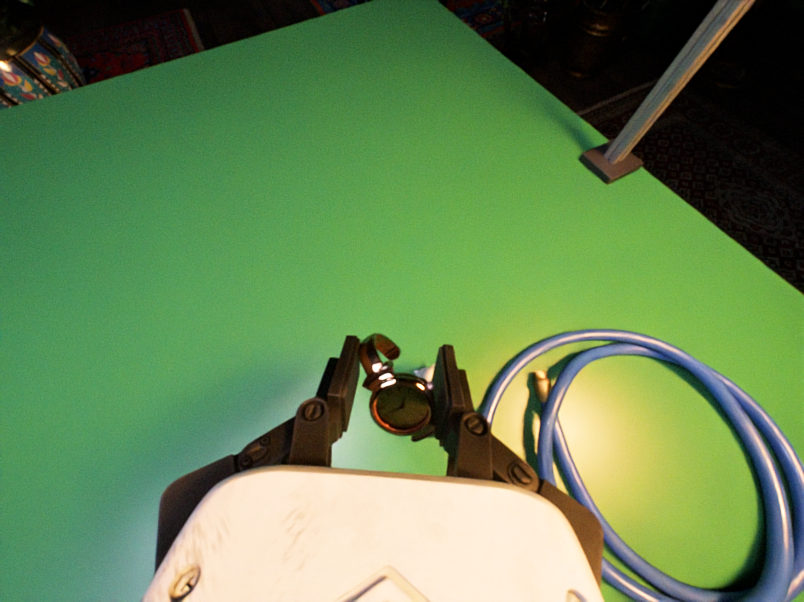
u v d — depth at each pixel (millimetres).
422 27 557
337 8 2095
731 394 256
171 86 508
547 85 1651
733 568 221
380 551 60
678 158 1371
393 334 307
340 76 502
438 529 64
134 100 495
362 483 71
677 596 207
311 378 291
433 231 360
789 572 206
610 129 1470
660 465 249
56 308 336
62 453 272
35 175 428
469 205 374
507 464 99
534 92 463
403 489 70
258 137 445
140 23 2106
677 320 301
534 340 298
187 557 57
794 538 223
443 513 67
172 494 83
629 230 349
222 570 55
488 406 263
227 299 332
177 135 454
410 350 299
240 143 441
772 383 273
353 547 60
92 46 1997
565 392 251
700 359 284
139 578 232
